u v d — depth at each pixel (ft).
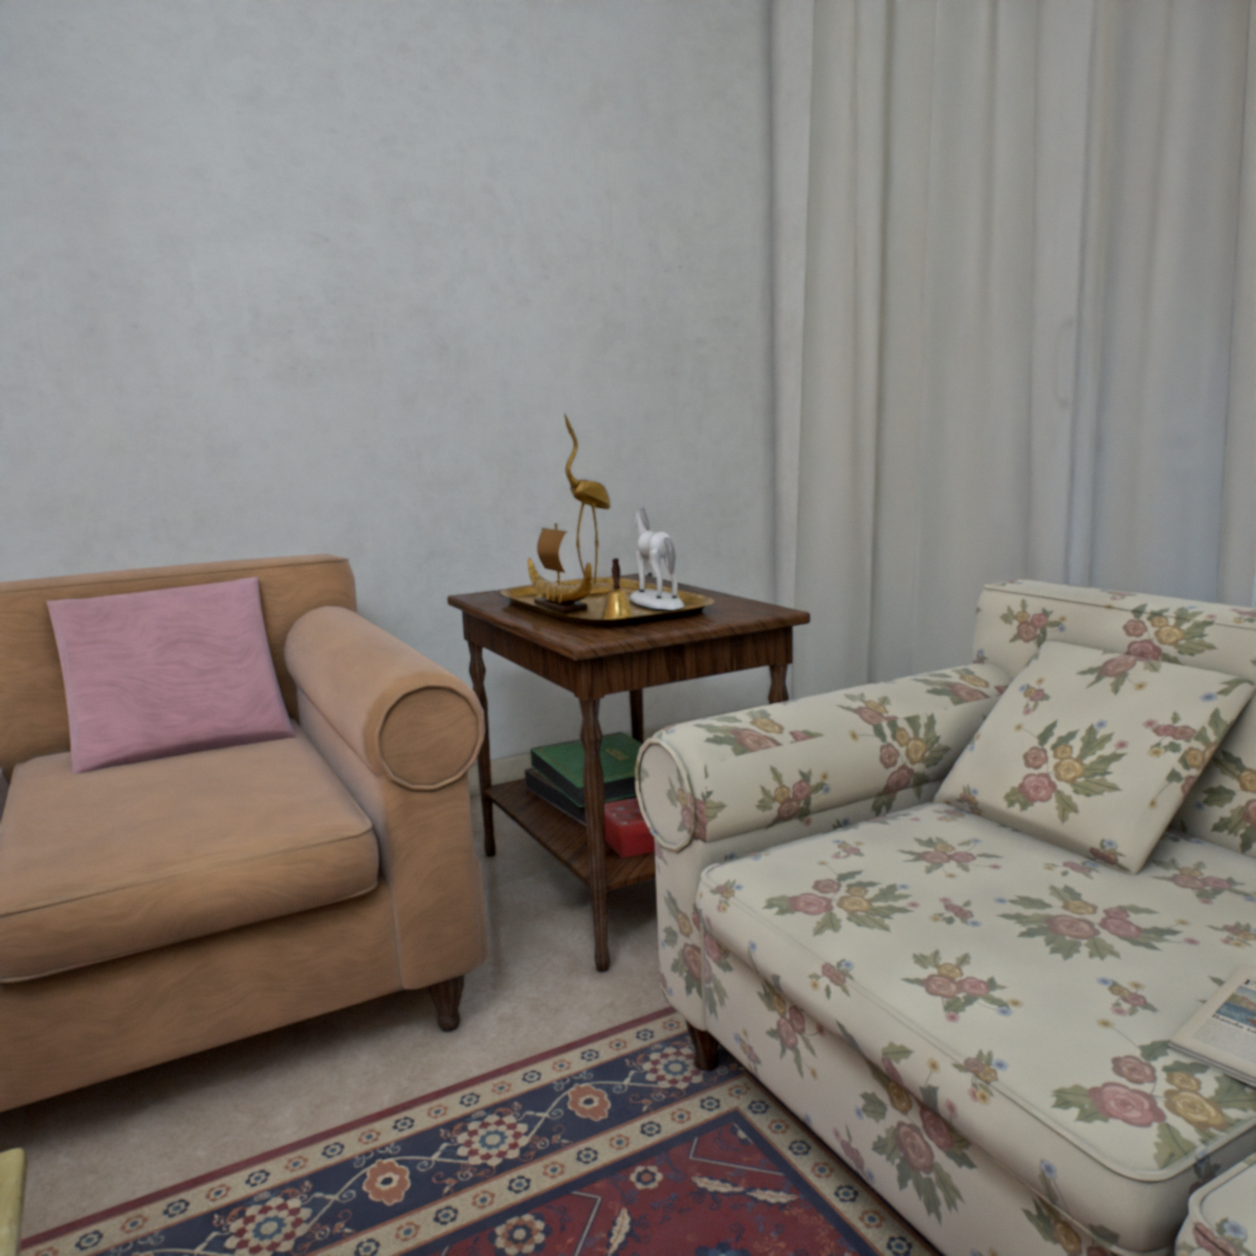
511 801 7.173
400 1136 4.544
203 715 5.872
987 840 4.410
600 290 8.666
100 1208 4.212
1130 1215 2.522
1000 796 4.541
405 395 7.993
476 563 8.520
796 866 4.240
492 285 8.193
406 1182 4.263
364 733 4.770
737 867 4.265
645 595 6.463
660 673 5.715
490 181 8.045
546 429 8.632
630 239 8.726
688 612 6.076
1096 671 4.627
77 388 6.887
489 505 8.491
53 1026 4.297
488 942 6.291
